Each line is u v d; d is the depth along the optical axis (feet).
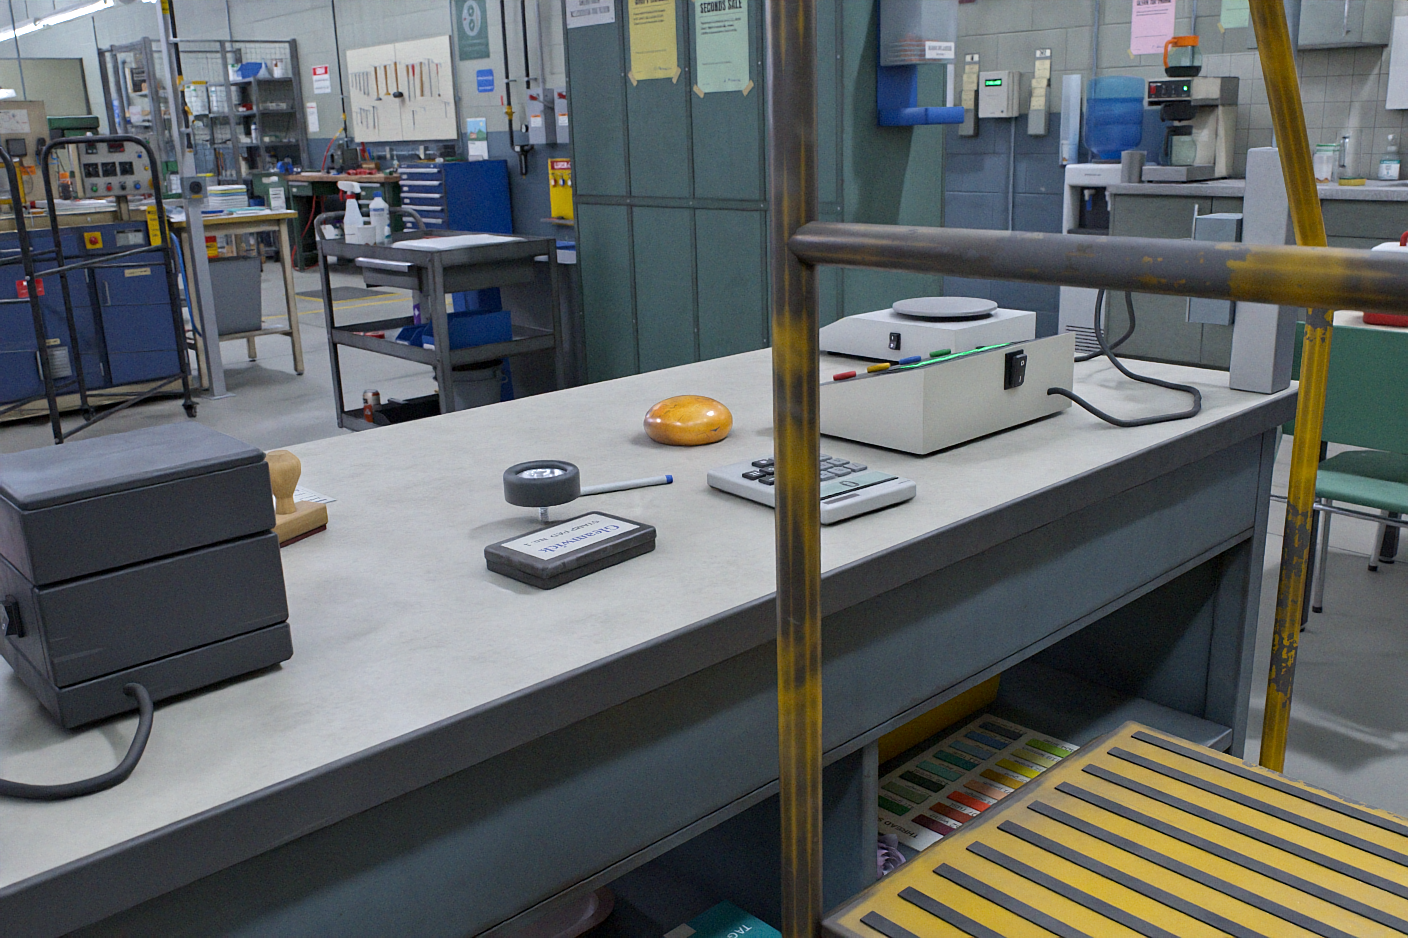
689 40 11.714
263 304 30.735
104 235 18.541
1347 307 1.402
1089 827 2.651
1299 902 2.377
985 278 1.776
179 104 18.506
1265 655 9.188
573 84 13.177
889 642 3.137
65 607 2.056
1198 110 17.562
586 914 3.764
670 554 2.922
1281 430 8.359
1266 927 2.309
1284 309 4.249
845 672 3.036
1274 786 2.781
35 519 1.999
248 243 40.149
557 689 2.288
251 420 18.063
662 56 12.039
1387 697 8.461
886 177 11.044
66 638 2.066
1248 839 2.591
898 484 3.212
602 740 2.524
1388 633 9.483
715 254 12.073
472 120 33.146
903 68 10.900
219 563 2.225
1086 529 3.717
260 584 2.287
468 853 2.342
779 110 1.963
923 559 3.002
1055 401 4.079
